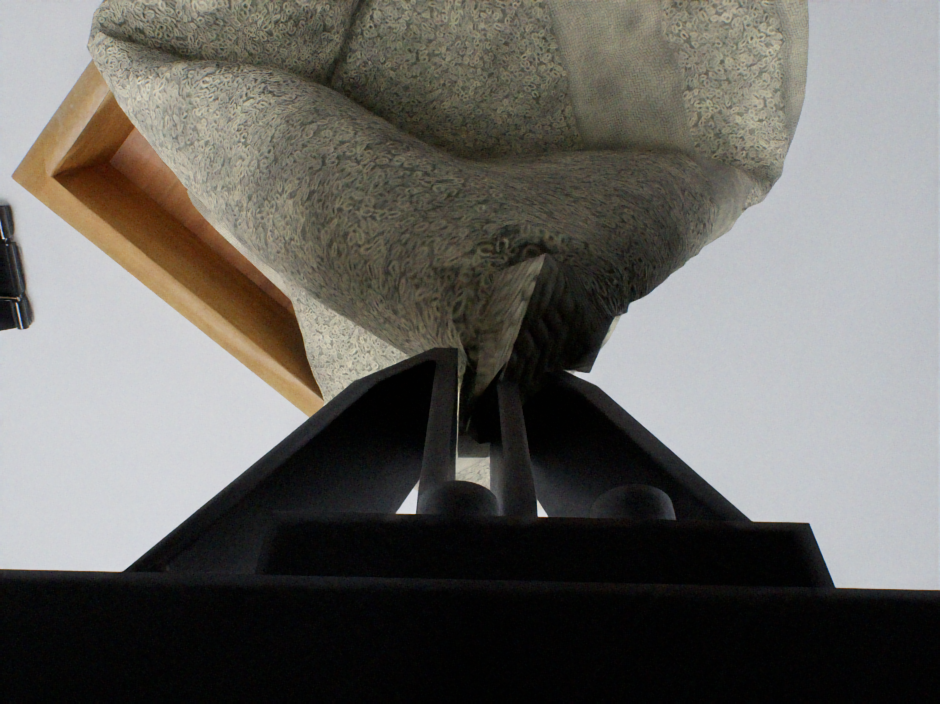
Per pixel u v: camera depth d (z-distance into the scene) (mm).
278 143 141
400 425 89
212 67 165
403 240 108
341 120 138
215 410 344
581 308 90
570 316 89
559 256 101
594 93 242
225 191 158
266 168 143
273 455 73
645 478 76
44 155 256
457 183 115
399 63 251
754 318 322
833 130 296
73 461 355
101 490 360
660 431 342
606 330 96
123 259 267
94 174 282
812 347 326
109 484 359
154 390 341
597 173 143
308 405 284
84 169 279
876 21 282
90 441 351
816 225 308
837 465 345
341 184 123
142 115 179
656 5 231
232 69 163
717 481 349
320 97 151
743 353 328
